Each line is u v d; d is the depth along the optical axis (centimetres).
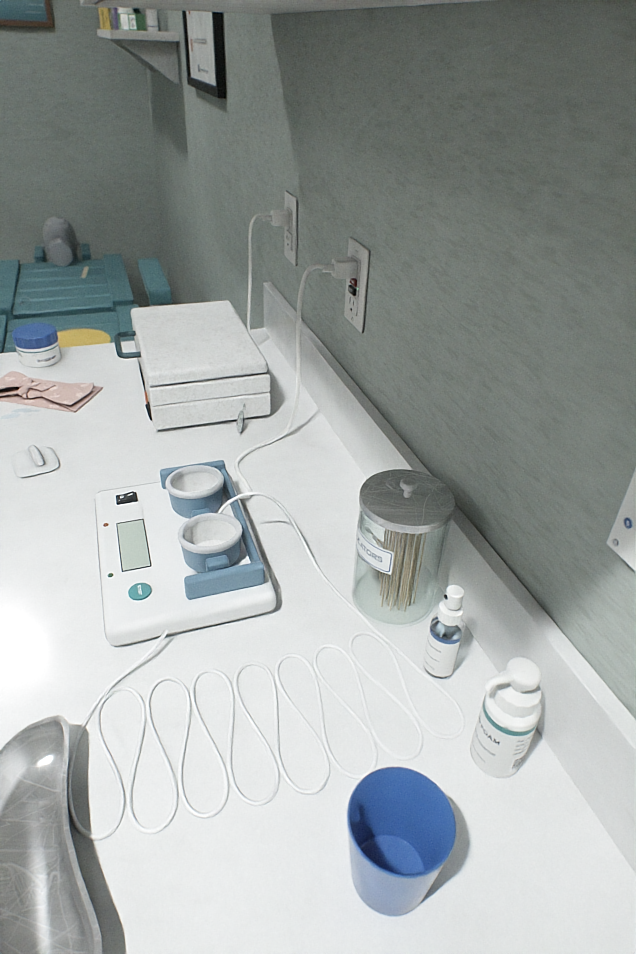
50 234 275.8
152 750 55.5
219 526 71.7
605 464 47.2
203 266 214.0
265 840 49.6
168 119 237.9
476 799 52.8
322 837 49.9
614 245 43.1
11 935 43.8
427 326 70.2
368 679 62.3
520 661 49.7
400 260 73.9
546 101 47.1
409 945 44.1
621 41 39.9
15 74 267.6
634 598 46.6
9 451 93.6
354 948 43.9
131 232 316.8
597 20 41.4
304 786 53.2
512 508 59.9
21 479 88.0
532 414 54.7
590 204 44.5
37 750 53.9
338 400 96.9
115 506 78.2
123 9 191.4
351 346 93.5
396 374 80.0
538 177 49.2
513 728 49.9
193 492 73.9
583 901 46.7
